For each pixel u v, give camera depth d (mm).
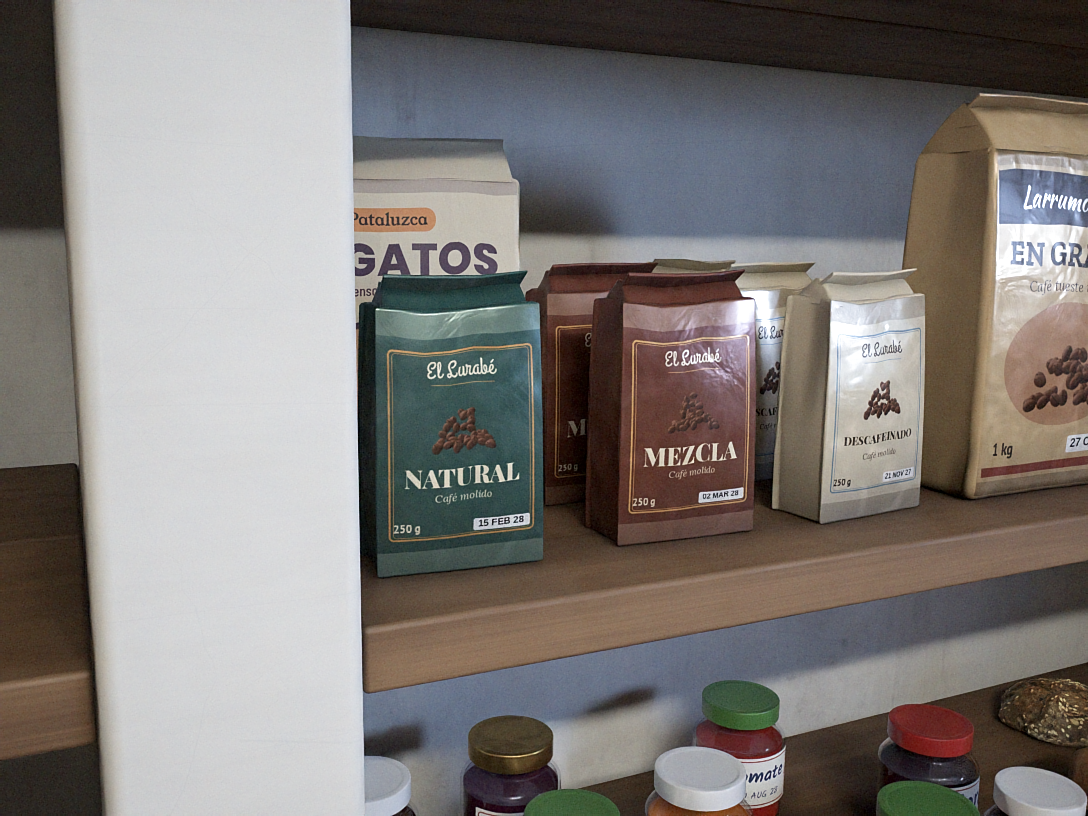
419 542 477
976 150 611
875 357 572
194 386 364
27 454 705
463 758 889
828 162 958
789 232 951
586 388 601
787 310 582
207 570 376
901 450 594
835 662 1060
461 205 658
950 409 633
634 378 515
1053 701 1034
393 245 649
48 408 706
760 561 507
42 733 369
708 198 908
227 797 392
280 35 359
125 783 375
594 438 546
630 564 501
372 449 474
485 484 482
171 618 373
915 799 705
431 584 469
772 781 862
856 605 1060
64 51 333
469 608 440
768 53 836
